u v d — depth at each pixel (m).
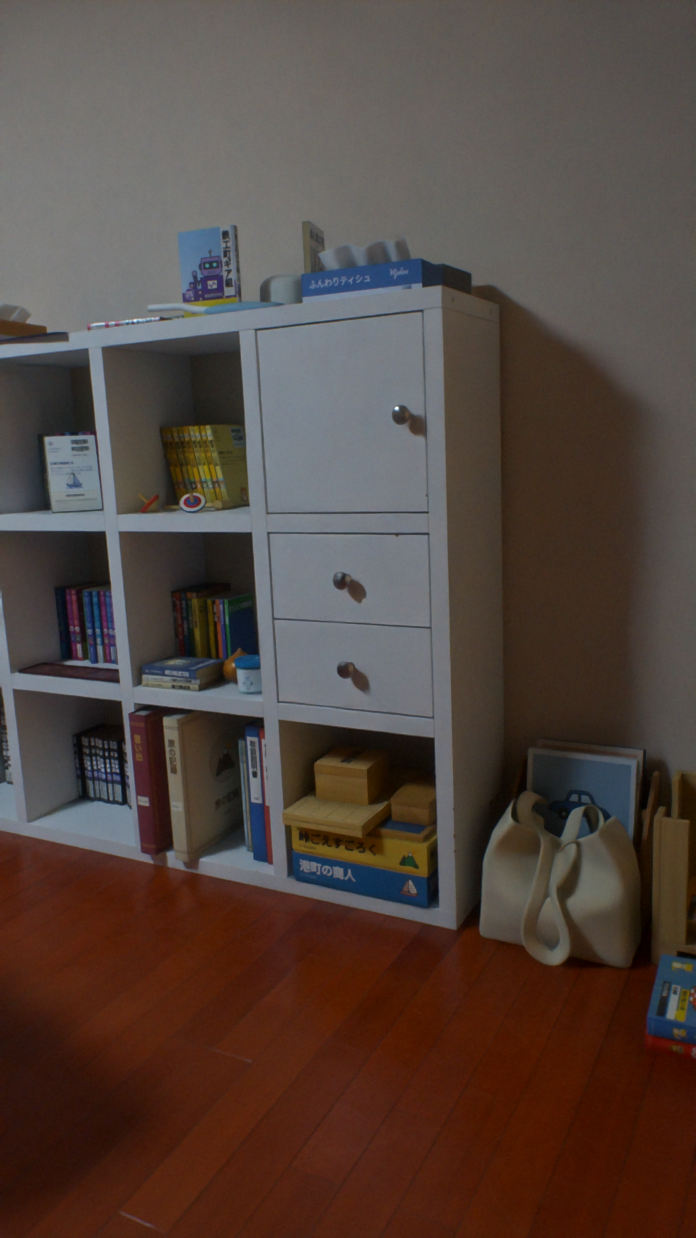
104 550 2.378
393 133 1.835
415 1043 1.431
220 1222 1.118
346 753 1.939
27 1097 1.351
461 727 1.722
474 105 1.753
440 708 1.682
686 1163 1.177
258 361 1.730
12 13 2.210
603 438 1.757
